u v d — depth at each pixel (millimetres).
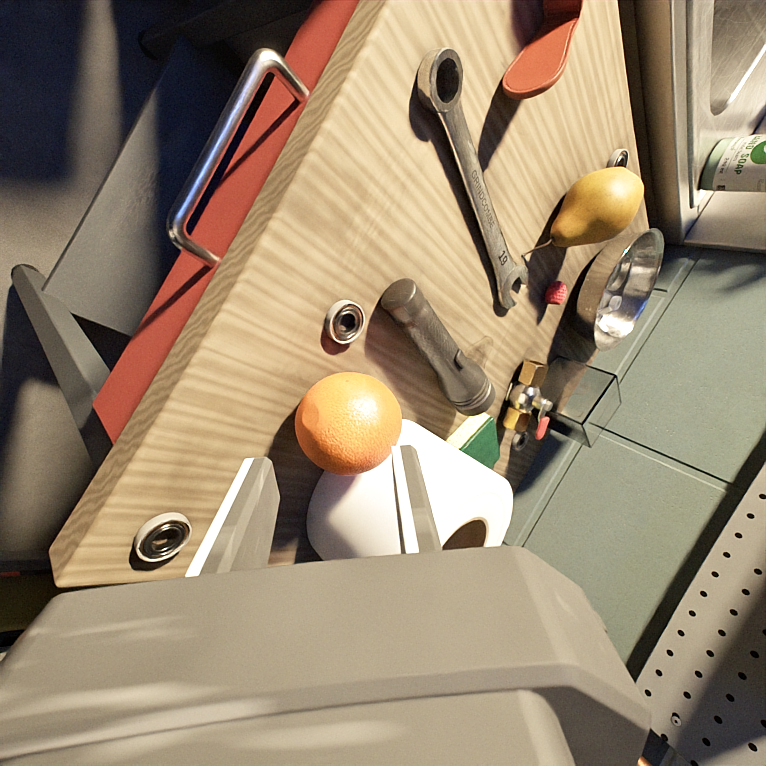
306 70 330
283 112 332
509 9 295
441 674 66
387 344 343
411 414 402
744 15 558
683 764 482
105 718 64
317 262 271
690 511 539
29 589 858
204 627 75
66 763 62
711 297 603
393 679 66
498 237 371
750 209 599
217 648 71
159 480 259
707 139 536
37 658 73
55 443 996
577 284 521
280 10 516
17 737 64
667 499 556
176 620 76
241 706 65
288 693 65
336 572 82
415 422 412
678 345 605
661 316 630
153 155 722
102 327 963
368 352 332
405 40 254
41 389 938
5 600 816
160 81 696
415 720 63
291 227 251
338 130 247
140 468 248
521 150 358
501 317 439
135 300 784
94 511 250
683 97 459
